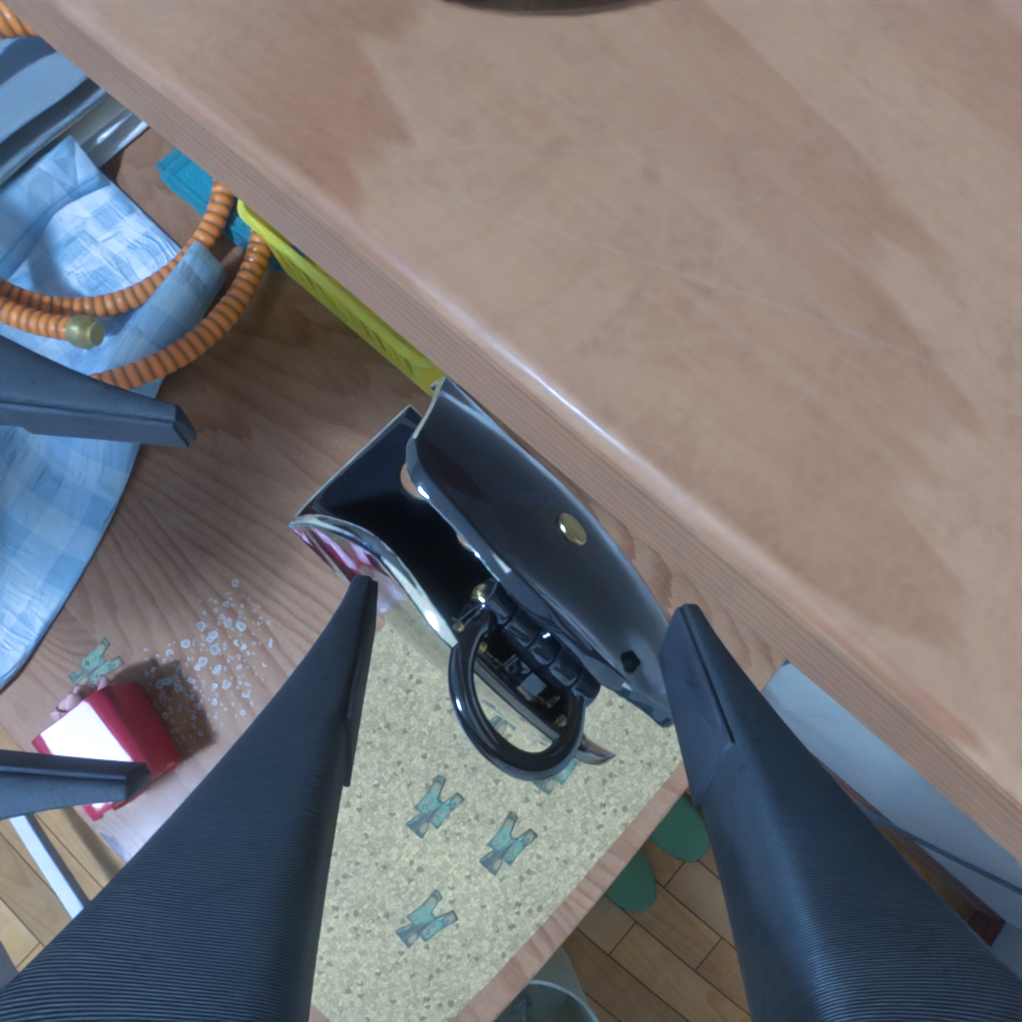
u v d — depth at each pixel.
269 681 0.492
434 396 0.143
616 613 0.145
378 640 0.495
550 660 0.133
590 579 0.143
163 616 0.500
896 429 0.073
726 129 0.081
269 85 0.081
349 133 0.080
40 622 0.493
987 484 0.072
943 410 0.074
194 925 0.076
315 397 0.538
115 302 0.525
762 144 0.081
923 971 0.082
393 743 0.481
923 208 0.080
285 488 0.522
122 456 0.510
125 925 0.074
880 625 0.069
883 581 0.070
